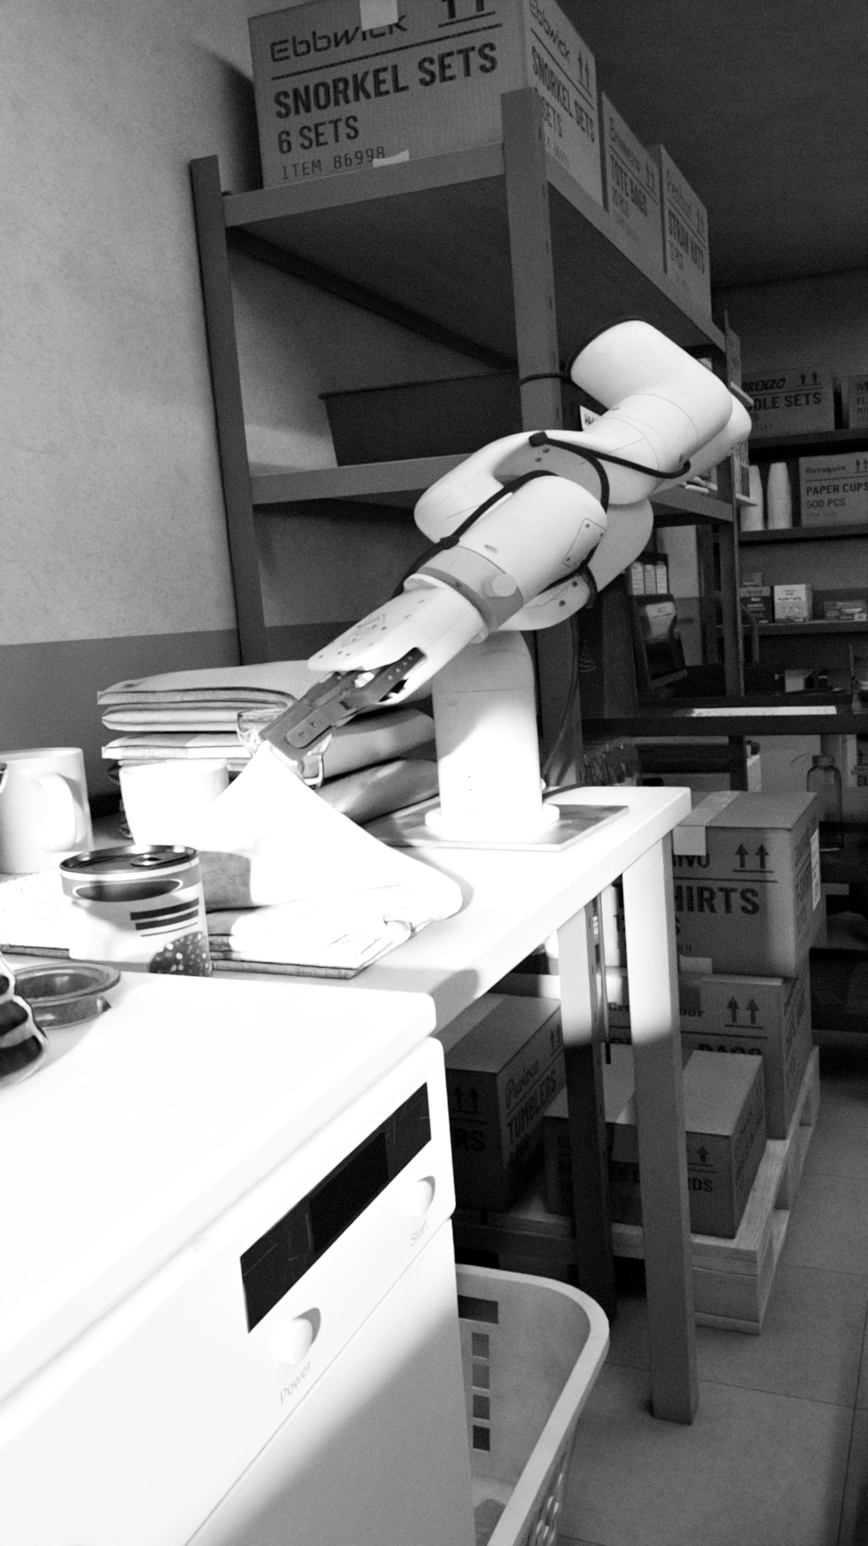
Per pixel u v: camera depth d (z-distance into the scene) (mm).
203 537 1637
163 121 1569
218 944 782
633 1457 1417
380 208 1657
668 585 4162
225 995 554
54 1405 310
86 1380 321
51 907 883
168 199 1576
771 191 3827
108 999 558
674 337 2589
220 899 831
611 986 1997
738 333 5020
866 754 4651
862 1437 1429
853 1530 1289
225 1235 384
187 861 704
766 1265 1691
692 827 1946
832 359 4906
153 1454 347
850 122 3291
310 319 1919
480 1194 1760
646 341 1077
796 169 3638
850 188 3838
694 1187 1655
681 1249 1433
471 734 1158
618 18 2630
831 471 4531
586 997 1602
